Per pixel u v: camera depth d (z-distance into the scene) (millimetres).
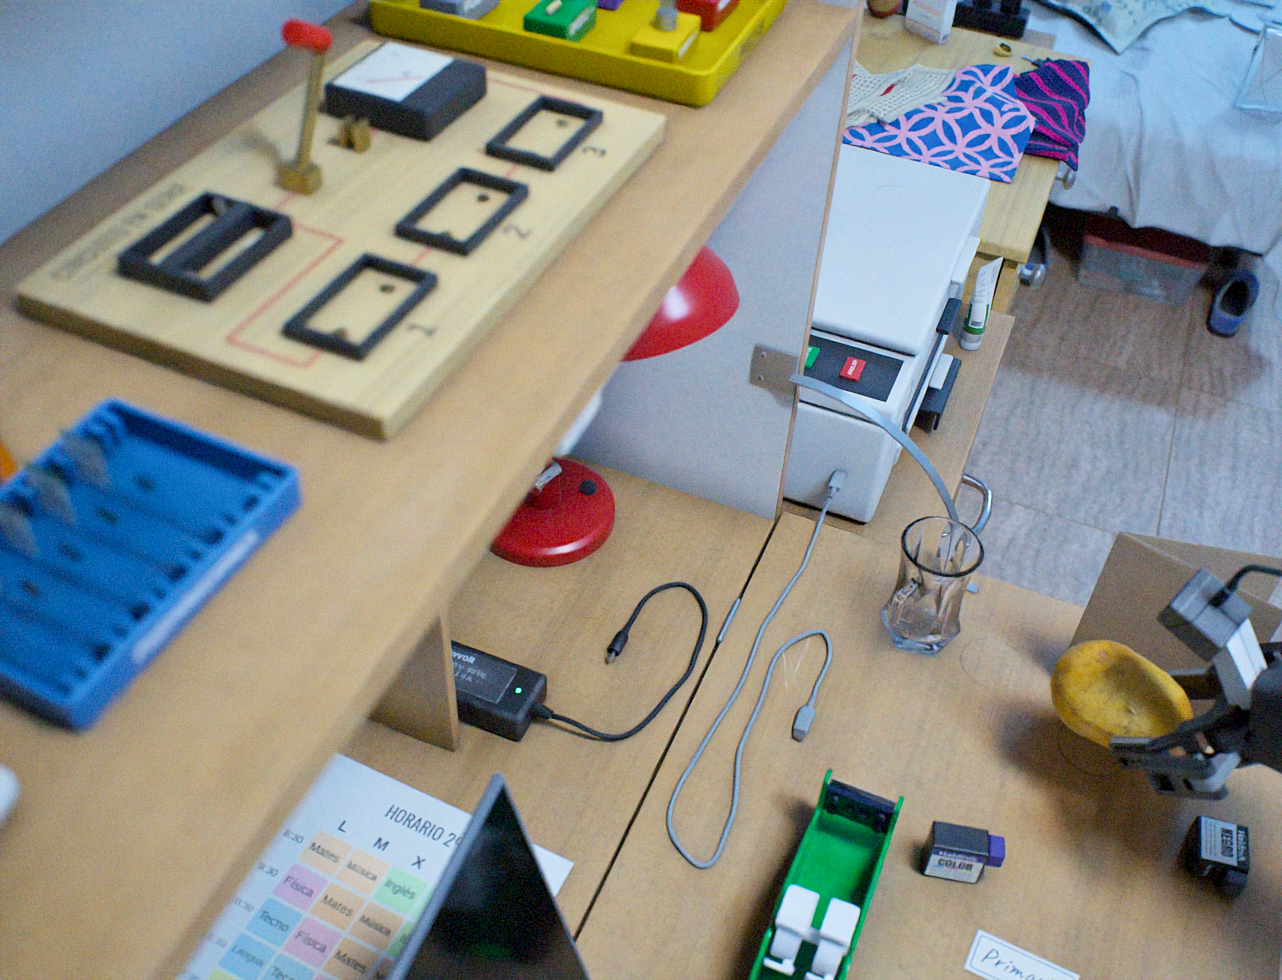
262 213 567
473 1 762
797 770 963
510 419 512
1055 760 985
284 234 566
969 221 1334
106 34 604
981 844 880
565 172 629
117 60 617
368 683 418
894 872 905
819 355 1177
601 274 591
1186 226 2547
